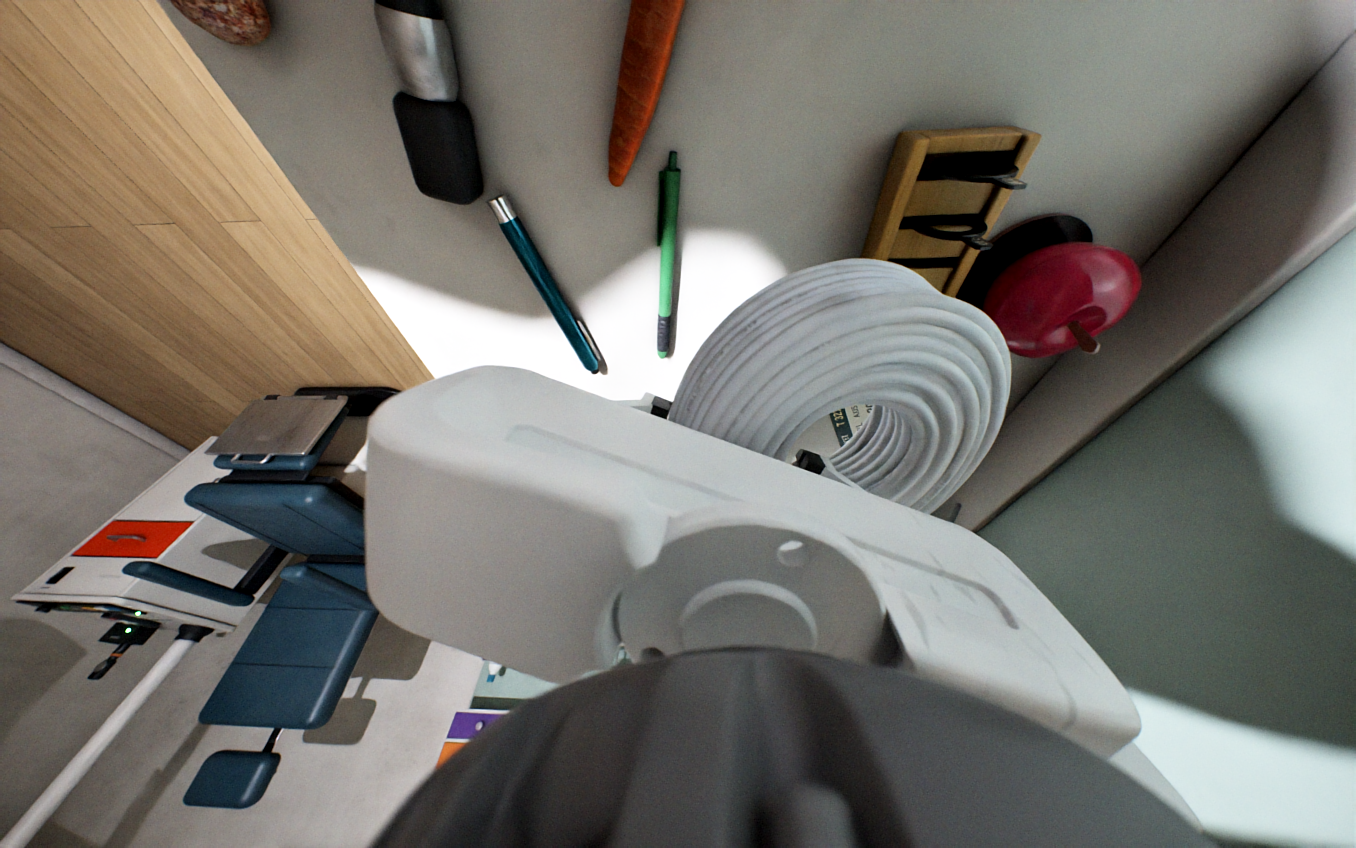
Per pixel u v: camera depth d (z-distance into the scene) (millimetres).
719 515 75
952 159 190
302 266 1168
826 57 171
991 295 226
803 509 108
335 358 1453
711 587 79
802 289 151
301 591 1488
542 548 69
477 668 1855
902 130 190
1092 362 265
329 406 1365
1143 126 185
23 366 1507
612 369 320
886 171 204
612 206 223
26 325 1391
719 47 170
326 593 1236
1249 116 181
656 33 154
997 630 87
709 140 196
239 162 958
